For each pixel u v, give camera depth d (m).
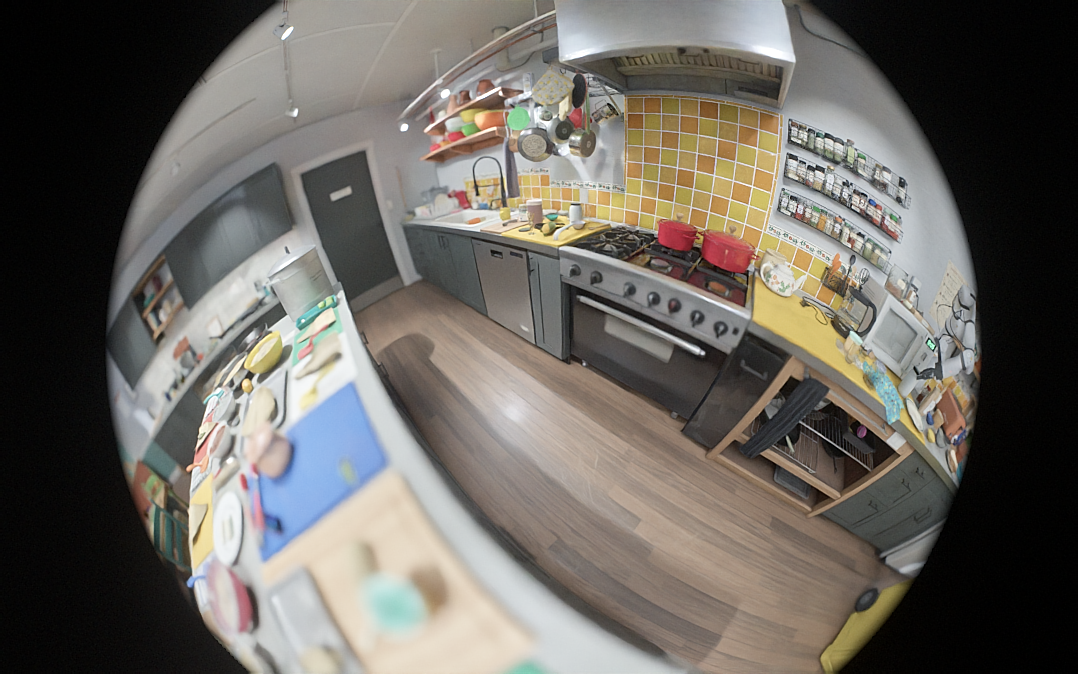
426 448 1.007
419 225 2.179
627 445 1.311
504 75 1.191
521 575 0.247
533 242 1.241
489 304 2.031
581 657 0.138
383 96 1.347
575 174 1.501
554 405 1.564
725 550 0.743
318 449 0.360
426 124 2.092
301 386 0.509
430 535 0.265
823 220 0.535
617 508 1.046
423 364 1.915
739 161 0.748
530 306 1.628
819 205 0.541
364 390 0.503
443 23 0.507
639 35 0.320
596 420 1.458
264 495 0.241
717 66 0.406
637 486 1.120
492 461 1.292
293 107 0.589
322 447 0.365
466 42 0.825
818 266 0.695
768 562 0.590
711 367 0.969
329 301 0.849
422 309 2.588
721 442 1.033
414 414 1.543
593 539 0.939
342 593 0.158
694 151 0.887
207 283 0.748
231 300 1.194
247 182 0.751
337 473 0.327
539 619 0.189
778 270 0.731
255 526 0.176
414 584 0.181
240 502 0.203
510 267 1.546
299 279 0.753
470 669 0.113
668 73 0.634
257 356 0.546
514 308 1.784
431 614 0.154
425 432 1.436
